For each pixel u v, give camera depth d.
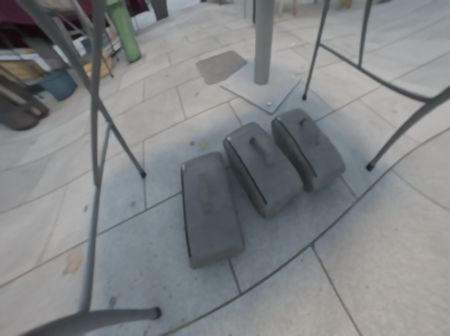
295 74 1.075
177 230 0.573
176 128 0.884
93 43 0.181
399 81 0.950
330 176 0.528
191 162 0.597
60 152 0.943
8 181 0.837
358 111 0.812
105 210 0.645
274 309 0.409
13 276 0.527
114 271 0.502
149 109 1.032
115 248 0.549
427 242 0.436
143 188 0.690
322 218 0.531
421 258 0.416
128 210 0.636
